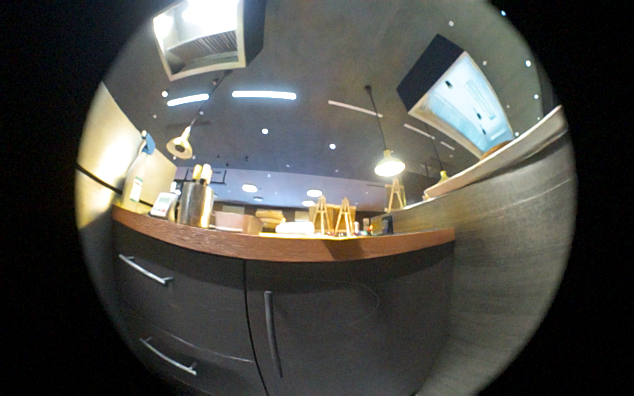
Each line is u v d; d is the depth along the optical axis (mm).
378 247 264
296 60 1336
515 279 98
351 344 194
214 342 127
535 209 86
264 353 150
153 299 102
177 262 162
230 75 1347
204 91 1443
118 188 121
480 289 194
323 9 693
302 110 2211
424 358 193
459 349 140
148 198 270
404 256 283
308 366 157
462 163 3486
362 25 861
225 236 202
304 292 215
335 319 209
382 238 271
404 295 254
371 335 208
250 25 589
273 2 535
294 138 2942
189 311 136
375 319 223
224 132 2494
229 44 736
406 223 577
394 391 129
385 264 266
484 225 241
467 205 307
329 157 3713
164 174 359
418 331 227
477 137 1750
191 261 174
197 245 180
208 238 191
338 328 204
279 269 218
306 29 933
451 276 303
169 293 131
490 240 212
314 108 2178
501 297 117
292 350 167
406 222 578
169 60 479
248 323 173
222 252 192
